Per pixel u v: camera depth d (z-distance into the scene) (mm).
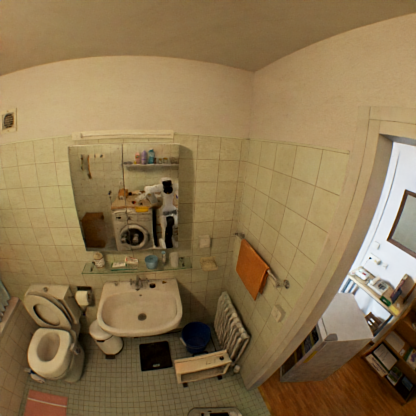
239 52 738
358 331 814
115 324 1028
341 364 885
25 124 730
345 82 439
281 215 862
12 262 969
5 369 538
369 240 1540
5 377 492
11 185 813
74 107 801
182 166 1101
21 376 656
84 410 687
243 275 1112
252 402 955
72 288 1199
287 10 357
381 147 385
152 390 1030
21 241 949
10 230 896
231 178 1218
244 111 1070
